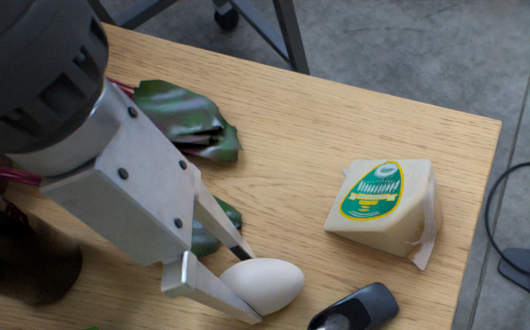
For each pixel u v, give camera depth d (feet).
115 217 0.952
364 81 5.117
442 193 1.543
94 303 1.456
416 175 1.381
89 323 1.441
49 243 1.332
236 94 1.641
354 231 1.420
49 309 1.452
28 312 1.450
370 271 1.477
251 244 1.502
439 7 5.351
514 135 4.947
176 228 1.029
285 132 1.603
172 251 1.050
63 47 0.744
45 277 1.347
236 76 1.659
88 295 1.463
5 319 1.445
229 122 1.613
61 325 1.440
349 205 1.478
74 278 1.439
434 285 1.465
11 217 1.218
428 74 5.134
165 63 1.672
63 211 1.533
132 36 1.700
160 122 1.500
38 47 0.718
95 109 0.855
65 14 0.748
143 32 5.280
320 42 5.244
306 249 1.497
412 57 5.189
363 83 5.111
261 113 1.622
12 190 1.551
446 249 1.494
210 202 1.277
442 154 1.579
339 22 5.309
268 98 1.636
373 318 1.390
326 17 5.326
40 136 0.781
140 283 1.472
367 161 1.536
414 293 1.458
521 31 5.262
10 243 1.215
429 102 5.048
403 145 1.588
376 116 1.617
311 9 5.354
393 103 1.629
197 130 1.504
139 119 1.028
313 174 1.563
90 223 0.955
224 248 1.499
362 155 1.580
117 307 1.453
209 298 1.157
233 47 5.232
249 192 1.548
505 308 4.475
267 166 1.571
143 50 1.686
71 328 1.437
